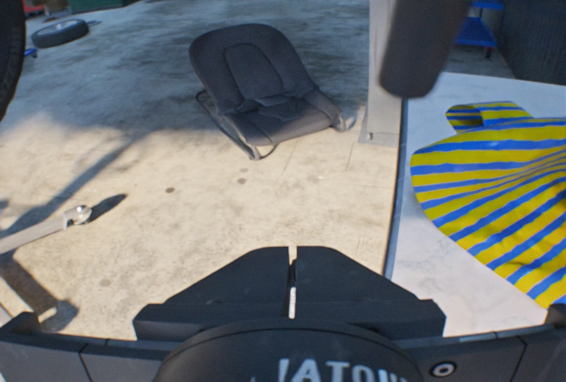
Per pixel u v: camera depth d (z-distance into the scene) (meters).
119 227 1.475
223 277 0.135
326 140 1.801
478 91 0.418
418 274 0.239
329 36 2.937
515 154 0.215
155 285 1.248
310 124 1.650
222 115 1.693
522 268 0.223
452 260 0.244
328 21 3.283
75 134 2.079
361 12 3.490
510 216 0.265
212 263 1.306
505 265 0.230
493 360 0.076
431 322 0.086
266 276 0.135
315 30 3.086
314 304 0.098
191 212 1.508
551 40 1.556
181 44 3.100
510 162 0.220
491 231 0.254
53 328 1.122
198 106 2.169
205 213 1.498
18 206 1.630
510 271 0.225
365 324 0.087
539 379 0.077
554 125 0.196
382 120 1.721
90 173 1.771
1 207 1.636
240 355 0.062
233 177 1.651
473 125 0.361
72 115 2.274
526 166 0.222
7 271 1.327
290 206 1.488
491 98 0.403
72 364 0.081
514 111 0.319
